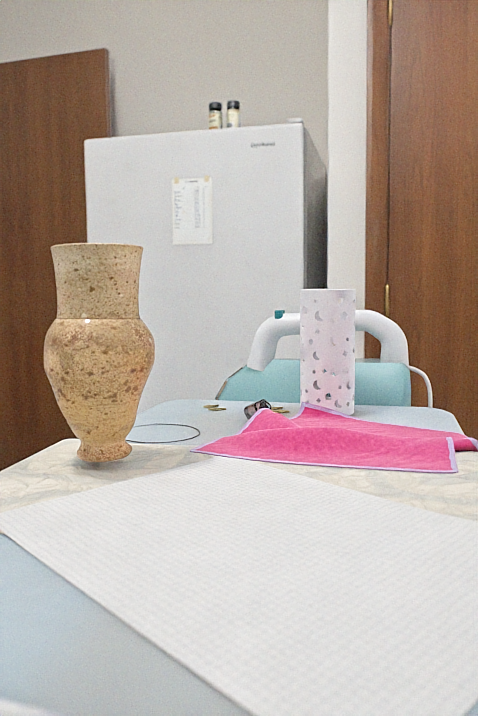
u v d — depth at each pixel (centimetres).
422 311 168.4
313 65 235.8
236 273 181.9
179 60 248.3
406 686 21.2
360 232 170.0
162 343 190.1
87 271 44.6
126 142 185.7
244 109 244.1
